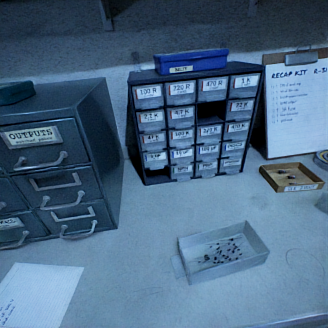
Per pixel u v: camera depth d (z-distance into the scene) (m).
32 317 0.278
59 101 0.284
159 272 0.317
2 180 0.298
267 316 0.255
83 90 0.345
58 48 0.456
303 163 0.537
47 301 0.294
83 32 0.444
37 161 0.286
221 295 0.281
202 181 0.509
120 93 0.532
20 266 0.346
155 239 0.371
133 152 0.632
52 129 0.257
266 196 0.442
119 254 0.351
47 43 0.448
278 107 0.540
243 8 0.454
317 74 0.534
